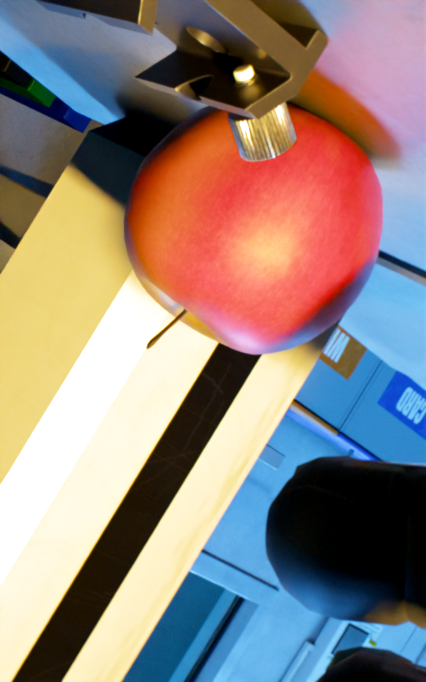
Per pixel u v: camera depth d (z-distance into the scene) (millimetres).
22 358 512
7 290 529
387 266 519
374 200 363
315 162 353
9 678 517
